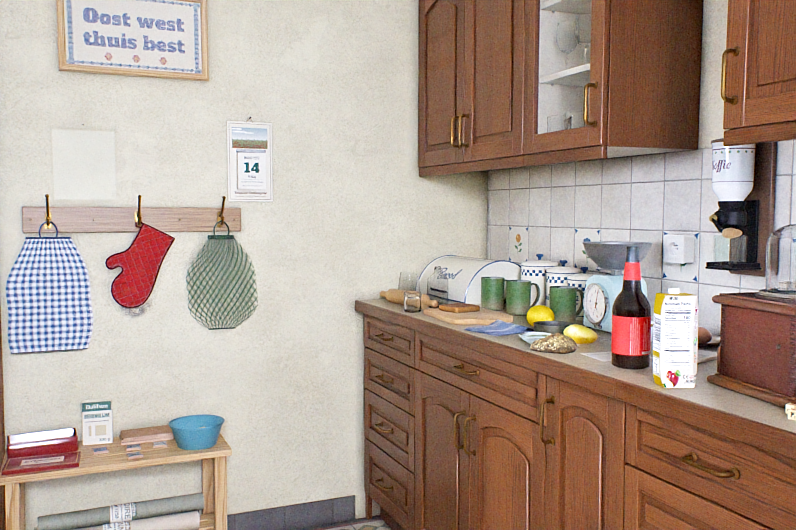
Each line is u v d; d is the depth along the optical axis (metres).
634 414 1.668
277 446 3.090
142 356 2.865
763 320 1.508
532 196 3.061
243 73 2.941
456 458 2.445
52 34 2.681
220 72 2.908
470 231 3.367
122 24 2.758
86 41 2.716
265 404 3.059
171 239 2.828
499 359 2.179
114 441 2.768
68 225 2.725
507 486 2.165
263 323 3.034
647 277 2.476
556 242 2.922
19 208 2.676
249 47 2.944
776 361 1.477
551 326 2.211
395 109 3.193
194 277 2.919
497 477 2.214
